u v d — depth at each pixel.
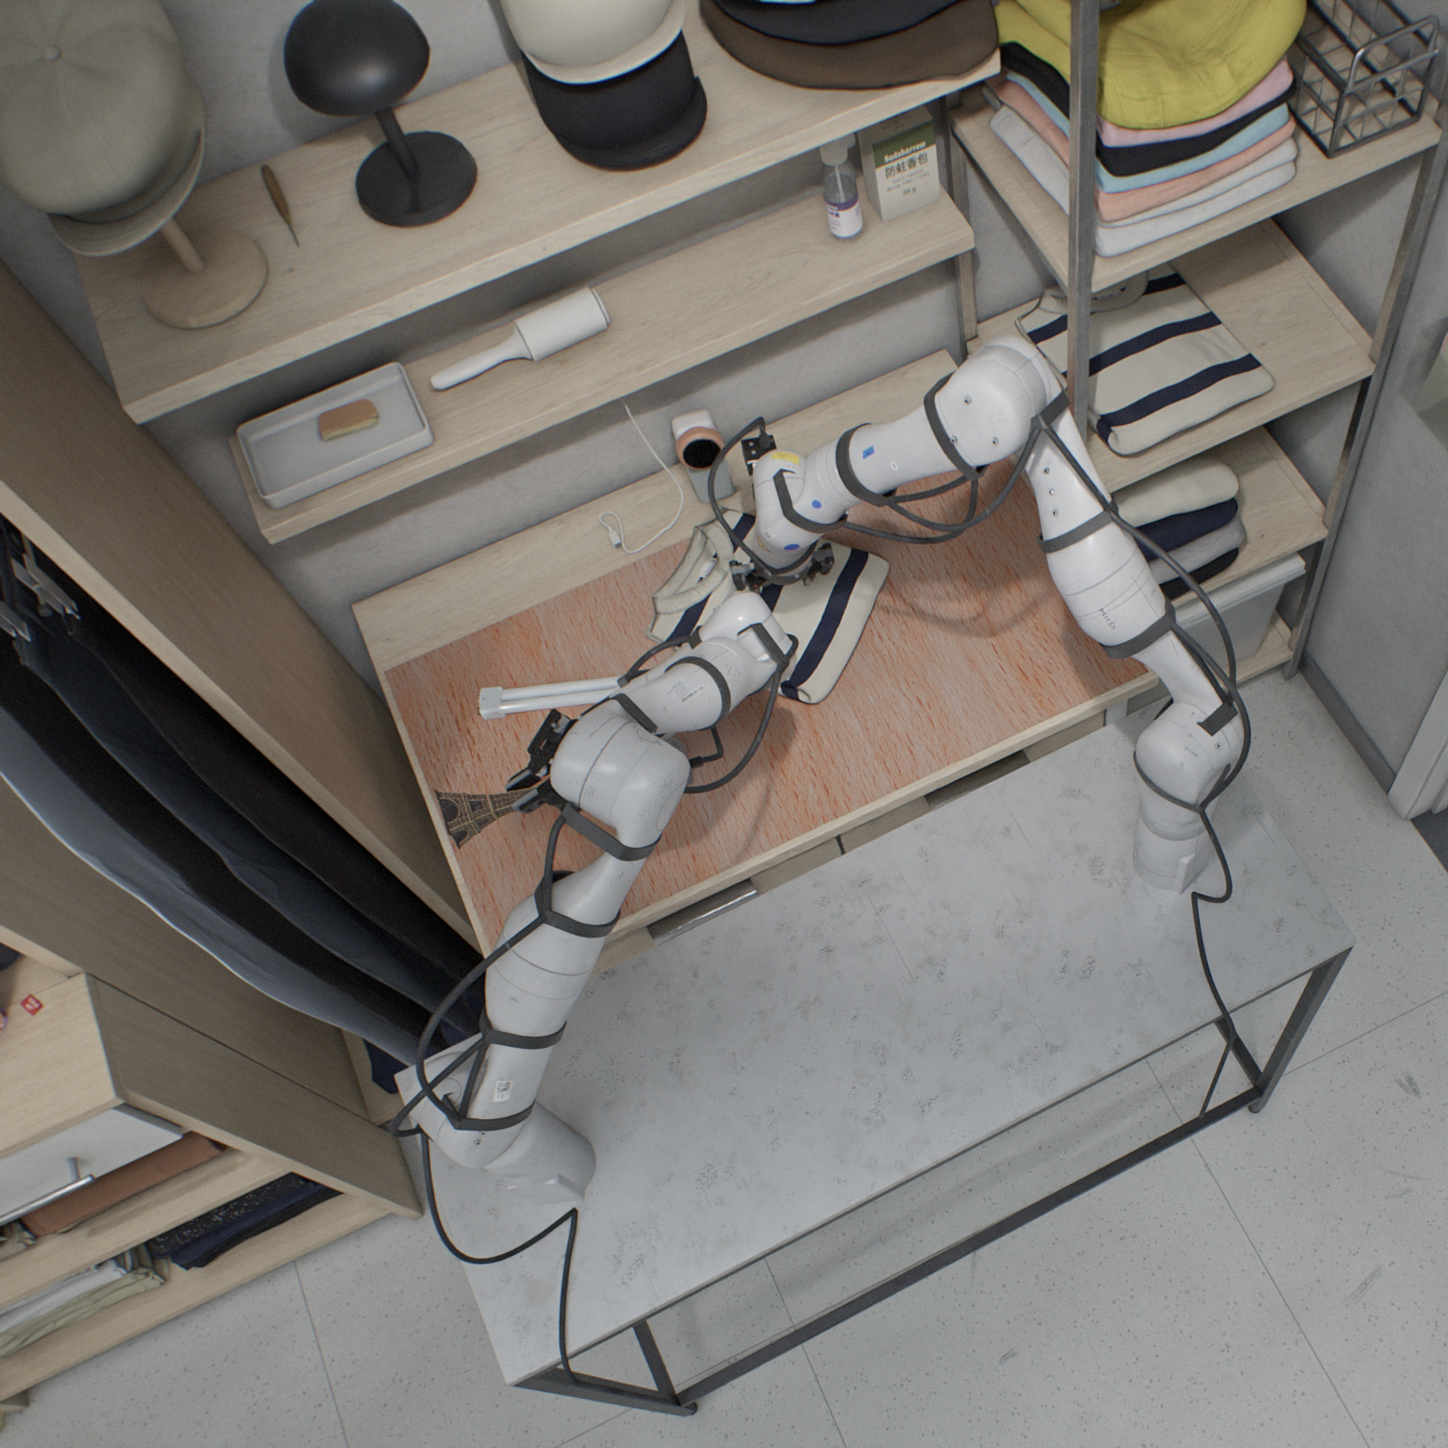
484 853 1.806
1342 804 2.658
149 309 1.341
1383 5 1.709
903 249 1.712
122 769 1.466
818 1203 1.604
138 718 1.440
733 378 1.951
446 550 1.978
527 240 1.355
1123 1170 2.291
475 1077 1.285
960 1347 2.326
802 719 1.850
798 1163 1.623
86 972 1.726
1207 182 1.569
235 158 1.413
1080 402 1.761
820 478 1.397
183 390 1.321
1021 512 1.954
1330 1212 2.368
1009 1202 2.412
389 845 1.798
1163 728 1.437
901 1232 2.406
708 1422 2.308
